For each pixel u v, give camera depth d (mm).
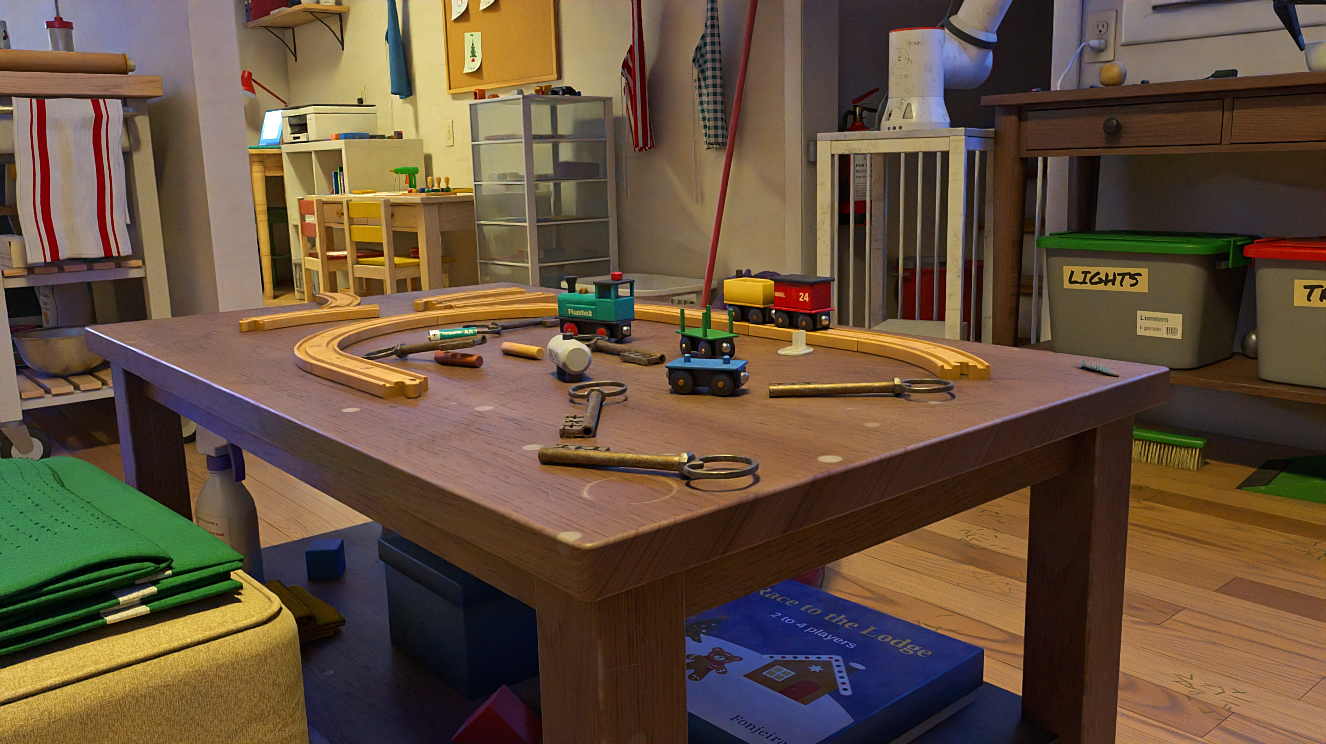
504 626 1018
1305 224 2206
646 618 558
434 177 5051
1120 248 2139
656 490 583
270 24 5912
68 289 2857
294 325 1247
